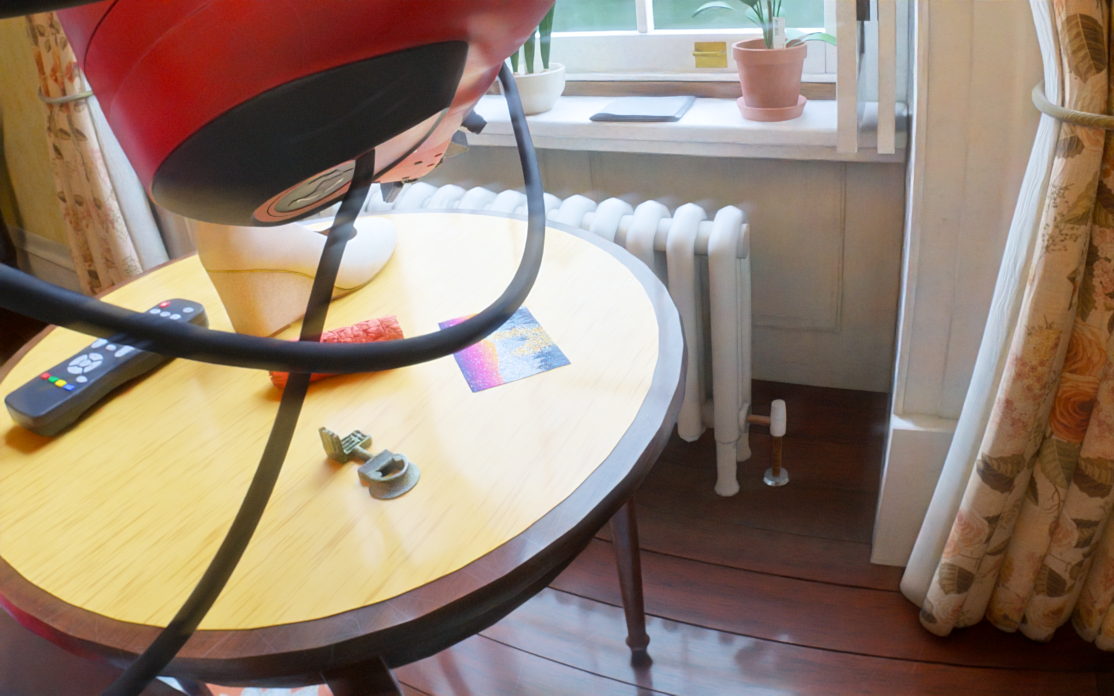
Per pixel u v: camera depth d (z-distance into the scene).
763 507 1.038
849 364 1.303
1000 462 0.645
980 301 0.762
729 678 0.734
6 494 0.321
